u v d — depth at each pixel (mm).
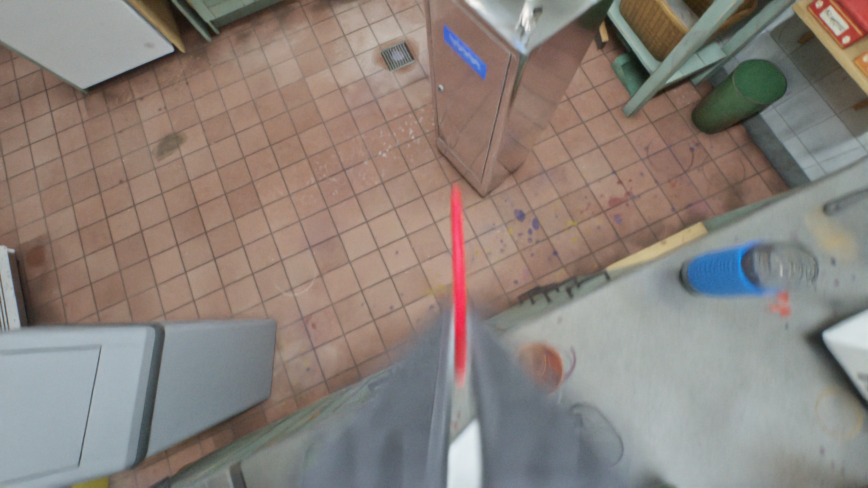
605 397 571
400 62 1718
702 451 548
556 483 53
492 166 1191
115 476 1377
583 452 59
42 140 1722
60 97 1771
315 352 1443
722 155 1543
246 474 571
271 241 1555
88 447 738
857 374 532
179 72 1770
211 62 1774
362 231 1545
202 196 1617
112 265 1565
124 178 1656
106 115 1735
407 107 1667
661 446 552
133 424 799
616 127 1595
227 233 1573
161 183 1641
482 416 70
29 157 1704
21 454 671
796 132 1385
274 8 1828
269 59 1762
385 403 80
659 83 1357
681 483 540
